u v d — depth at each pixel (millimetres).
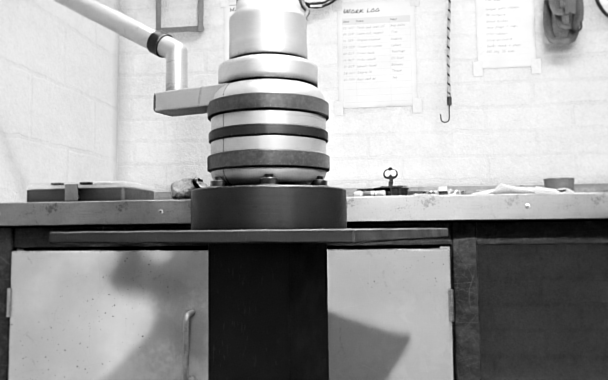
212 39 1792
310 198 645
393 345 1002
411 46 1706
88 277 1084
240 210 635
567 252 1609
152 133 1795
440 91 1688
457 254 1008
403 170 1685
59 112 1489
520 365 1603
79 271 1087
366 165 1700
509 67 1667
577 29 1589
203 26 1772
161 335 1057
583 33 1646
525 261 1622
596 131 1622
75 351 1077
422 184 1675
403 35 1712
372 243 1033
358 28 1731
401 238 610
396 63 1708
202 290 1053
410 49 1706
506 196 963
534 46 1659
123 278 1075
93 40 1672
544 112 1645
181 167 1775
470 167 1660
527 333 1607
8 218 1079
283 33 694
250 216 632
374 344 1006
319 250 717
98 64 1698
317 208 649
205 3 1804
